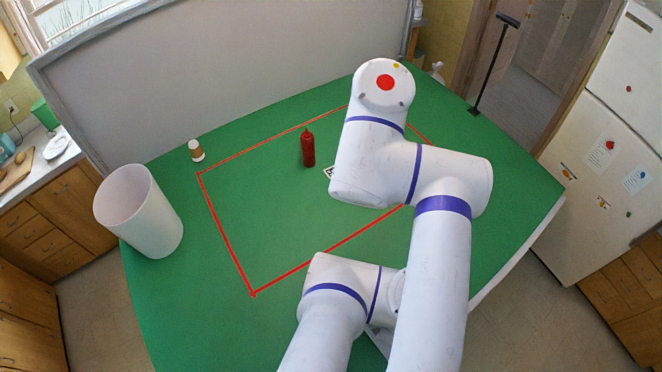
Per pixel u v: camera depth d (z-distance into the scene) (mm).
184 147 1304
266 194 1146
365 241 1029
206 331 812
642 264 961
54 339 1071
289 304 886
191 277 924
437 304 293
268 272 952
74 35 657
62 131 1161
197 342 786
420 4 1742
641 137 798
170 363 729
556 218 1374
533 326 1420
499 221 1072
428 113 1461
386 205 431
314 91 1557
